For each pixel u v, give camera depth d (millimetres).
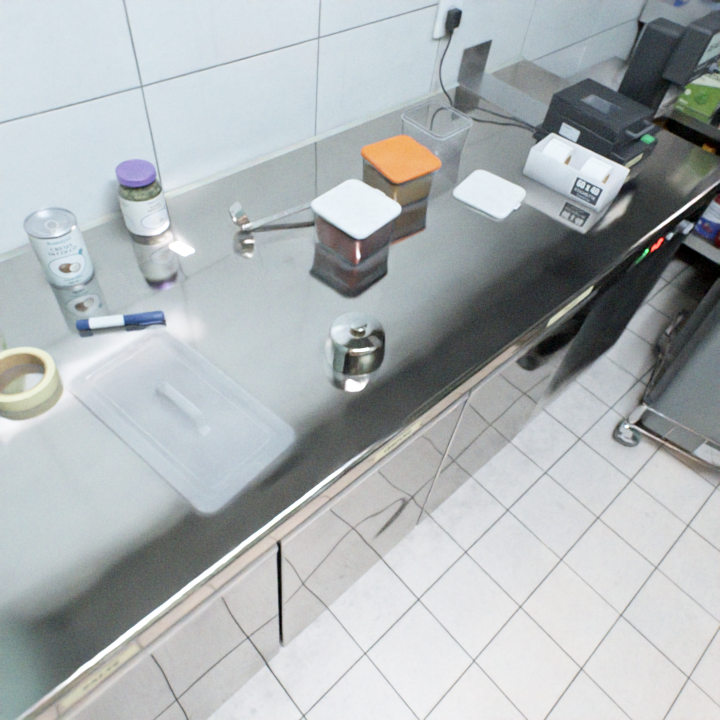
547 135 1500
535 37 1787
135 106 1046
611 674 1556
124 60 985
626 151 1409
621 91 1525
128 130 1065
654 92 1470
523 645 1574
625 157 1392
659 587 1716
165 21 992
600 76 2046
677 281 2597
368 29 1308
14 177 981
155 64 1025
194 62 1072
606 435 2033
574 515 1829
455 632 1576
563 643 1589
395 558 1683
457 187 1315
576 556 1746
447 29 1470
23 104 923
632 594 1694
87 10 904
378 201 1121
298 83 1265
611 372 2218
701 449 1831
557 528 1795
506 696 1497
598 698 1517
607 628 1627
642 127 1452
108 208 1135
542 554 1738
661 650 1608
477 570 1687
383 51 1381
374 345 931
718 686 1570
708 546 1815
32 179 1003
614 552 1767
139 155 1111
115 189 1120
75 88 960
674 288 2564
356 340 928
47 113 955
